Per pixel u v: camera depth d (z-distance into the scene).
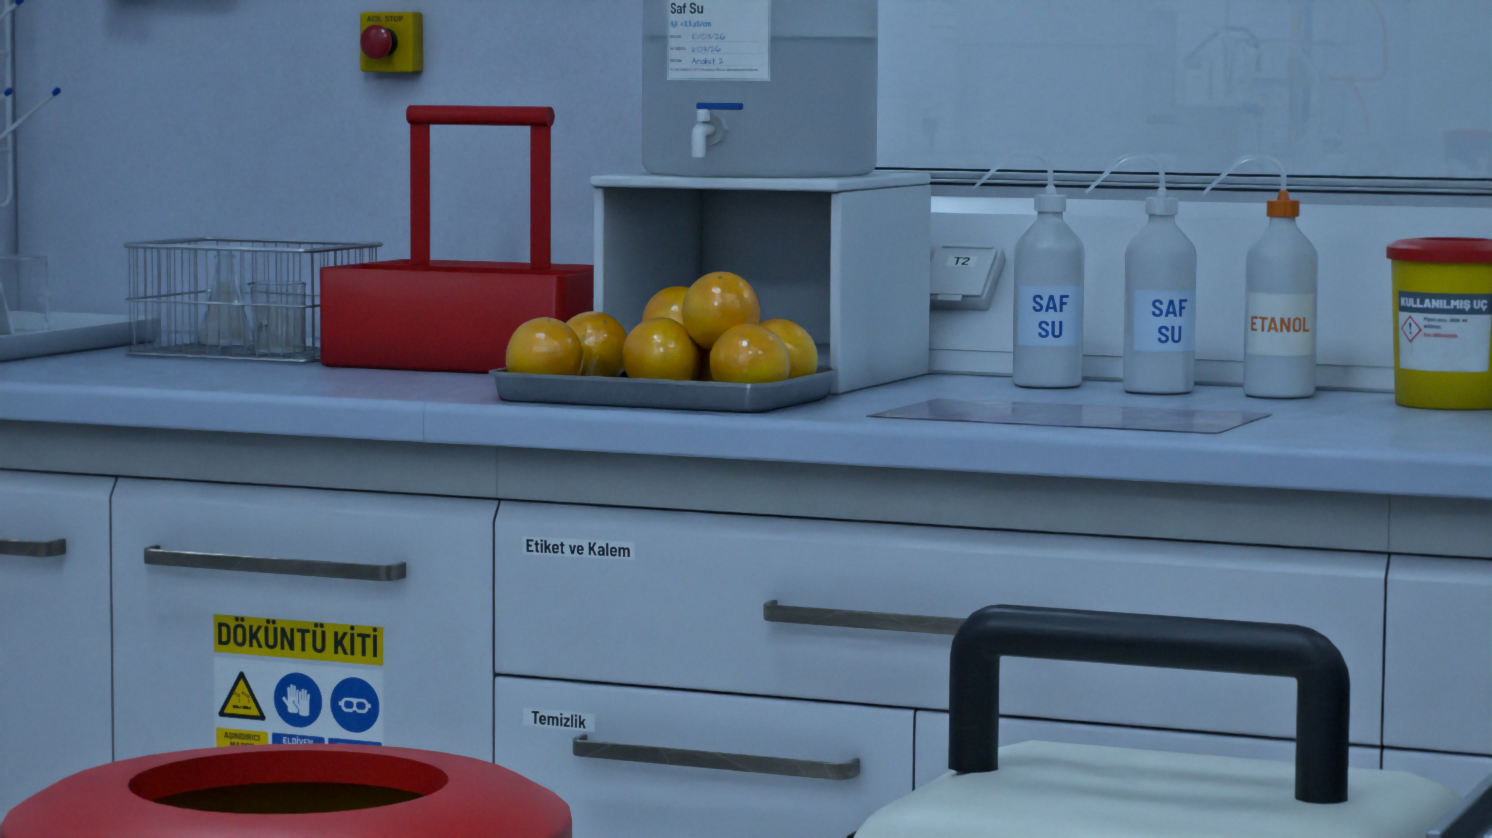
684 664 3.474
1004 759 0.965
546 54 4.191
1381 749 3.214
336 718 3.633
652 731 3.494
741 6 3.631
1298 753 0.913
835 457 3.354
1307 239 3.625
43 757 3.779
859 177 3.696
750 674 3.447
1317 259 3.623
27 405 3.705
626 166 4.164
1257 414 3.445
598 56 4.165
